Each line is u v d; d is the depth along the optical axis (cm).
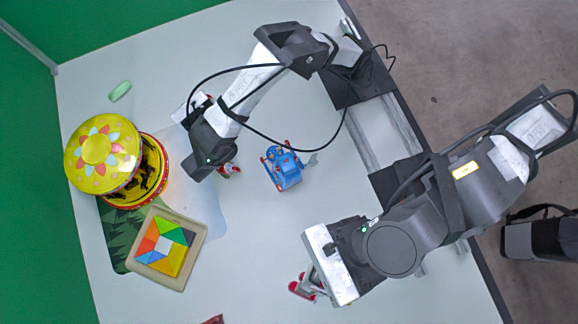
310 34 59.2
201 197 85.2
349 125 88.8
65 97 94.5
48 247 68.2
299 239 82.6
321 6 105.0
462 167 29.8
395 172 83.8
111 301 77.0
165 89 95.2
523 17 203.2
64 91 95.2
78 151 69.3
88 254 80.5
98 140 69.3
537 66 191.1
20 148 70.5
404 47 192.7
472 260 80.9
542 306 147.7
